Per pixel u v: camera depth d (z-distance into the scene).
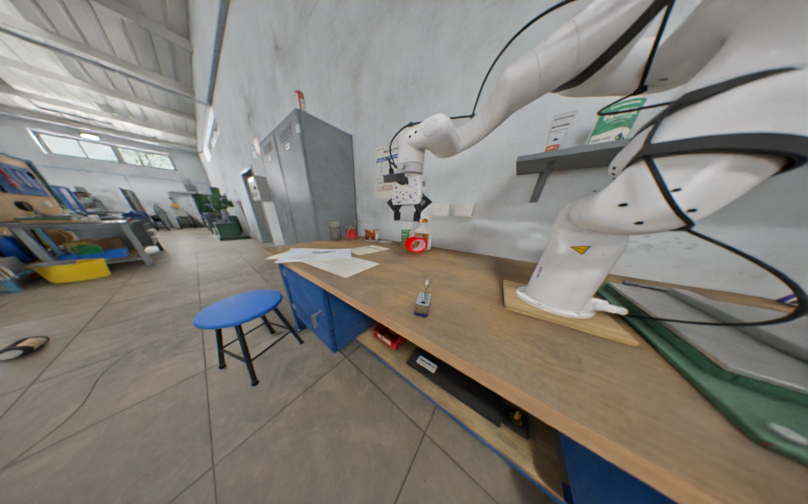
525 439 0.458
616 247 0.250
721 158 0.146
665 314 0.271
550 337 0.253
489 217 0.737
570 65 0.229
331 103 1.141
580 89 0.282
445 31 0.640
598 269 0.263
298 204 1.145
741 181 0.147
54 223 1.641
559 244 0.292
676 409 0.160
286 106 1.511
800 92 0.123
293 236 1.408
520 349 0.229
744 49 0.161
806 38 0.143
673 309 0.286
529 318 0.300
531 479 0.406
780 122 0.129
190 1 2.230
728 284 0.432
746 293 0.420
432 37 0.671
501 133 0.626
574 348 0.233
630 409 0.159
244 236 4.333
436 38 0.664
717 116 0.144
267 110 1.770
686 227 0.176
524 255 0.697
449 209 0.815
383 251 0.813
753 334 0.222
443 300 0.356
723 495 0.110
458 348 0.228
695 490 0.114
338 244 0.968
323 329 0.718
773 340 0.206
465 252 0.835
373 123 0.974
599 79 0.265
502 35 0.550
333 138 1.010
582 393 0.173
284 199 1.283
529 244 0.674
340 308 0.677
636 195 0.180
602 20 0.195
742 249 0.407
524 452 0.433
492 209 0.720
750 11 0.153
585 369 0.201
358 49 0.892
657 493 0.227
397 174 0.361
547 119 0.543
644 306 0.294
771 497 0.110
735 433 0.143
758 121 0.134
